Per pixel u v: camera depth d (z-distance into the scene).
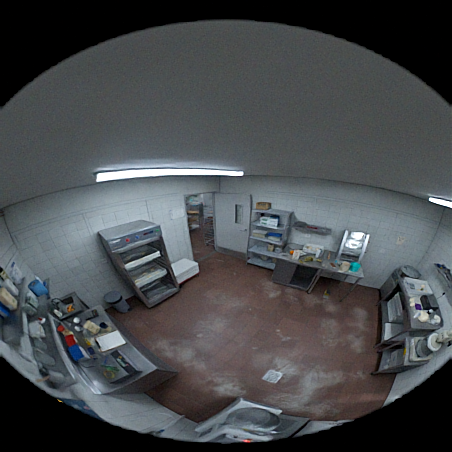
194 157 0.646
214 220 3.865
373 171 0.516
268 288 2.715
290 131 0.245
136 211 2.120
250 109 0.155
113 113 0.109
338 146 0.287
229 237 3.768
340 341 1.220
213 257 3.962
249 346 1.439
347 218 2.226
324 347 1.199
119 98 0.075
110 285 1.963
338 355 0.970
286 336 1.555
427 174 0.193
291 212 2.697
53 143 0.115
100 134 0.171
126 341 0.815
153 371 0.557
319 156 0.472
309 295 2.396
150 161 0.631
